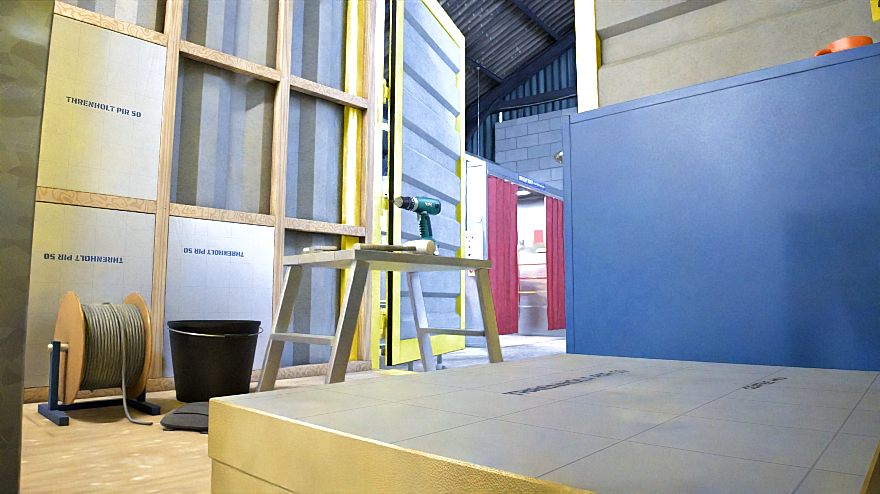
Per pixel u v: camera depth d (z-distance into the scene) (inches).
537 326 384.91
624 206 44.78
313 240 104.41
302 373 98.12
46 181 71.99
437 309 142.24
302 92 104.39
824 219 35.29
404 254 68.54
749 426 14.66
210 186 90.60
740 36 69.75
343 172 112.04
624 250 44.51
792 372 25.67
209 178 90.55
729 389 20.97
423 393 20.43
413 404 18.22
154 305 81.05
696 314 40.36
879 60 33.72
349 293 62.88
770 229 37.44
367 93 113.72
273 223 96.24
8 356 15.53
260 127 98.03
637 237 43.85
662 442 13.14
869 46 34.12
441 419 15.90
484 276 79.06
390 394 20.17
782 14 67.41
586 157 47.41
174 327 72.39
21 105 16.14
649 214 43.33
